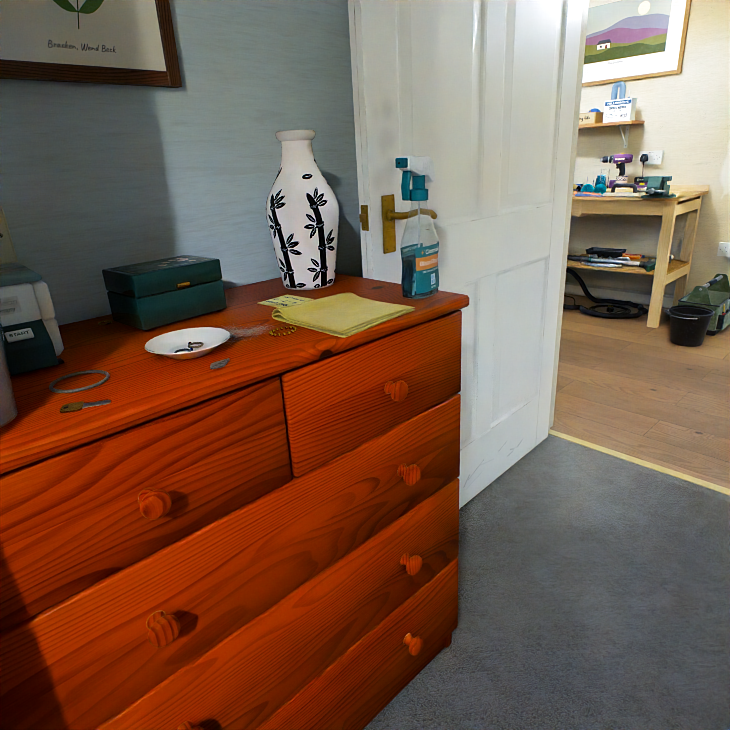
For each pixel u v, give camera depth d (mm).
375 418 878
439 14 1204
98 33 869
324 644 920
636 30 3525
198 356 721
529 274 1786
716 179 3457
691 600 1391
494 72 1394
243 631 779
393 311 867
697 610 1360
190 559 685
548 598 1421
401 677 1131
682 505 1758
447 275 1438
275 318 879
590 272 4229
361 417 854
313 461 800
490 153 1461
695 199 3454
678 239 3714
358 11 1042
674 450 2075
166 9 926
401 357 890
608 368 2877
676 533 1633
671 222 3227
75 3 838
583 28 1757
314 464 803
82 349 785
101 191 939
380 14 1075
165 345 756
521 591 1448
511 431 1936
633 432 2221
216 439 671
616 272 4084
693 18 3305
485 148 1439
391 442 923
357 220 1373
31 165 859
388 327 838
